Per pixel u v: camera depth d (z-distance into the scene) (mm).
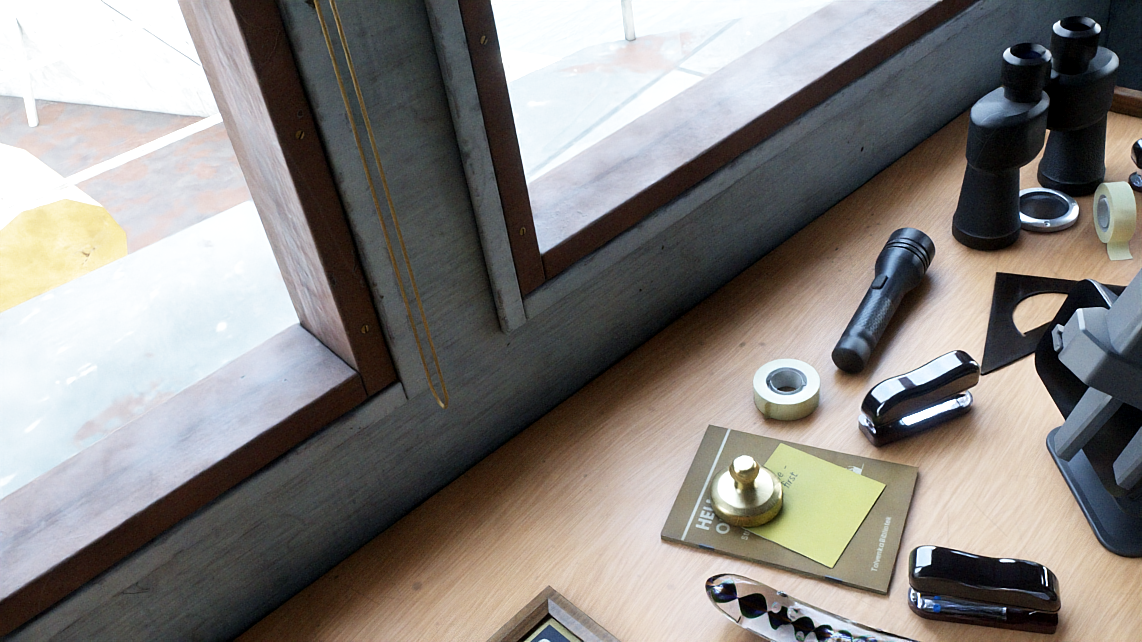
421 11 727
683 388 979
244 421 792
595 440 946
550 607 812
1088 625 750
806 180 1105
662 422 951
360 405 829
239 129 740
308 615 851
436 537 891
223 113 749
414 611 840
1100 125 1062
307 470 829
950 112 1237
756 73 1061
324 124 704
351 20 696
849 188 1164
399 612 841
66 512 749
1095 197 1051
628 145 997
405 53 733
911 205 1131
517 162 830
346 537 886
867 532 828
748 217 1066
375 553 888
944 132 1222
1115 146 1156
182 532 764
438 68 755
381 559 882
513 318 894
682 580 825
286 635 840
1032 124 985
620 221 936
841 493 857
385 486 891
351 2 691
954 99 1230
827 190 1138
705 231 1030
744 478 835
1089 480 832
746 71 1067
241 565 825
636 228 949
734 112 1013
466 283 856
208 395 819
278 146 697
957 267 1048
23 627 715
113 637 774
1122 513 803
